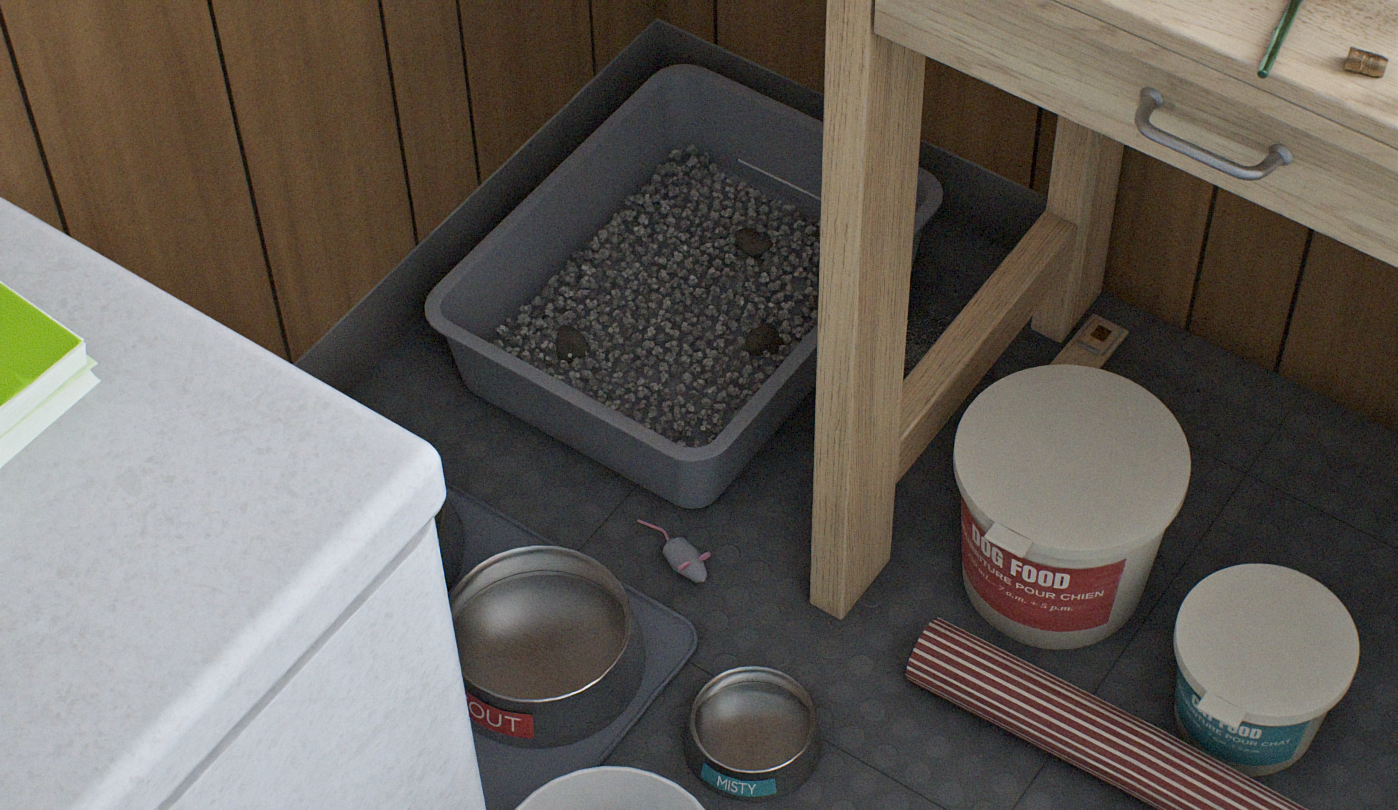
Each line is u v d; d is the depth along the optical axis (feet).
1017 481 7.106
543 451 8.026
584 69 8.637
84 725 4.105
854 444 6.903
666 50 9.007
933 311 8.390
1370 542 7.707
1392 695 7.329
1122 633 7.505
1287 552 7.690
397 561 4.581
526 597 7.605
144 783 4.095
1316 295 7.809
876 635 7.523
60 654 4.201
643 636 7.524
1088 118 5.414
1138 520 7.003
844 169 6.062
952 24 5.477
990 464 7.150
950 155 8.437
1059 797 7.132
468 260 8.058
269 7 6.897
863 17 5.642
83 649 4.207
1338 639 6.950
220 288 7.321
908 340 8.306
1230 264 7.958
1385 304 7.645
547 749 7.265
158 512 4.401
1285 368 8.129
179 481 4.447
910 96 6.070
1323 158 5.062
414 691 4.872
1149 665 7.425
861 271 6.329
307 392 4.579
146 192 6.796
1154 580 7.632
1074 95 5.392
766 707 7.338
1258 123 5.109
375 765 4.871
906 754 7.241
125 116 6.563
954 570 7.676
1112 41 5.071
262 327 7.615
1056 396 7.313
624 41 8.796
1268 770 7.125
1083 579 7.113
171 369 4.624
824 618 7.569
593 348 8.248
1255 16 4.971
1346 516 7.777
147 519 4.391
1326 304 7.808
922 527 7.789
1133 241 8.171
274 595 4.277
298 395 4.575
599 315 8.390
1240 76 4.917
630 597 7.621
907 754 7.241
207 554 4.337
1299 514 7.787
